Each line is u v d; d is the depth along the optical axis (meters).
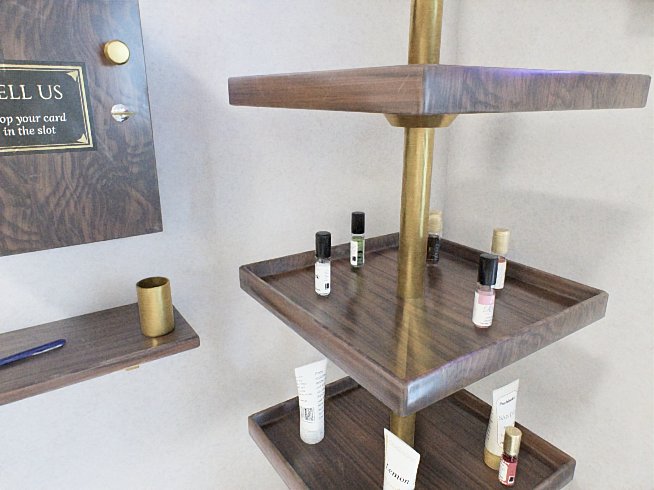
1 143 0.507
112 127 0.565
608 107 0.458
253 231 0.869
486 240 1.063
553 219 0.920
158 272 0.787
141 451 0.851
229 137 0.799
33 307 0.693
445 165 1.117
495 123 0.993
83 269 0.719
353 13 0.875
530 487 0.622
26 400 0.720
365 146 0.968
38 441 0.745
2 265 0.658
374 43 0.918
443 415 0.761
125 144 0.578
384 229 1.057
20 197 0.530
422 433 0.721
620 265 0.829
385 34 0.927
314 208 0.934
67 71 0.525
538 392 1.014
